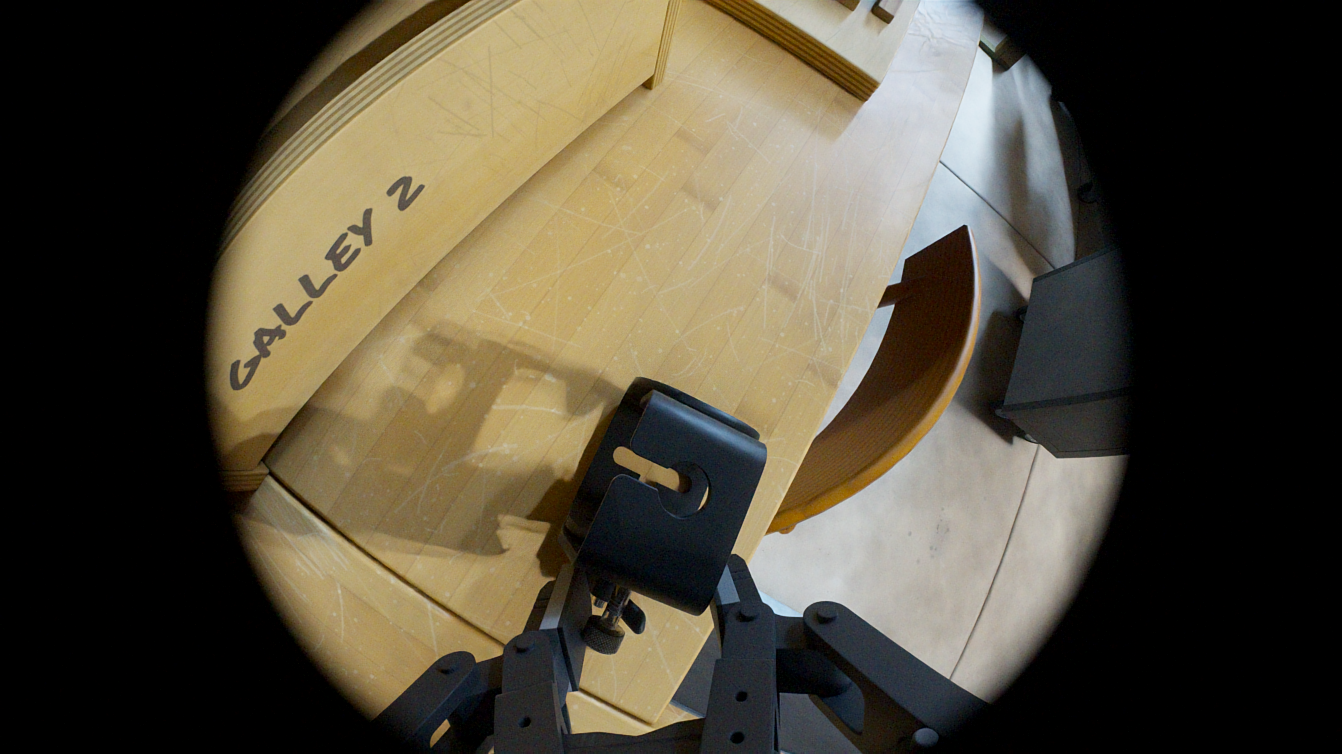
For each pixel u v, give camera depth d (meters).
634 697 0.161
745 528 0.184
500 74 0.122
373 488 0.158
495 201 0.173
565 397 0.180
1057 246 1.638
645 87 0.219
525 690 0.076
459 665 0.089
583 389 0.182
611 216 0.200
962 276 0.413
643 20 0.163
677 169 0.213
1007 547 1.290
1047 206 1.679
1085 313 1.076
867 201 0.234
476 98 0.121
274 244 0.093
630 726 0.159
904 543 1.215
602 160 0.205
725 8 0.241
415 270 0.157
